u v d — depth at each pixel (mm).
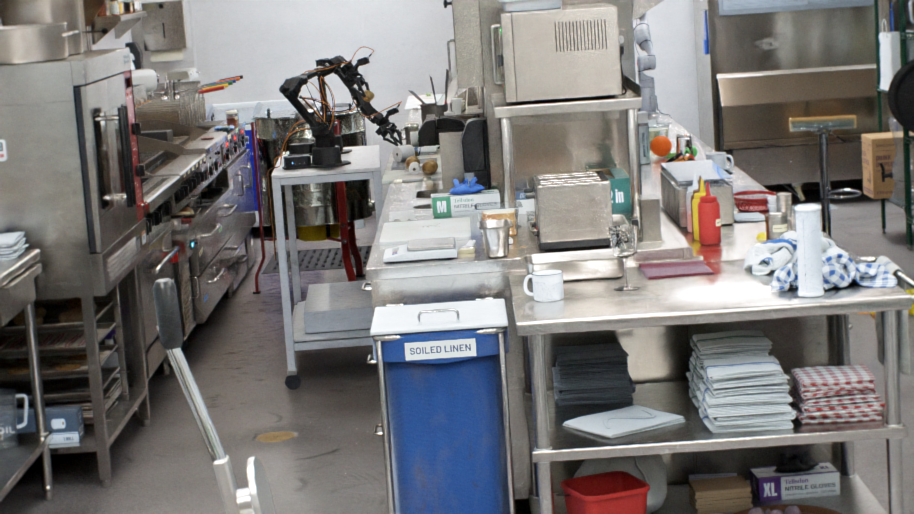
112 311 7924
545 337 5825
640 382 5849
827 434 5108
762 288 5285
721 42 12674
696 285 5401
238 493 2585
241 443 7448
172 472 7084
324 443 7359
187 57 13500
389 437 5385
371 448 7234
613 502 5192
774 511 5410
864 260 5726
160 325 2545
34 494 6908
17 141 6720
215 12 13451
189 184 9187
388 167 8465
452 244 5860
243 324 9956
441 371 5367
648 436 5193
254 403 8121
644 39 10945
